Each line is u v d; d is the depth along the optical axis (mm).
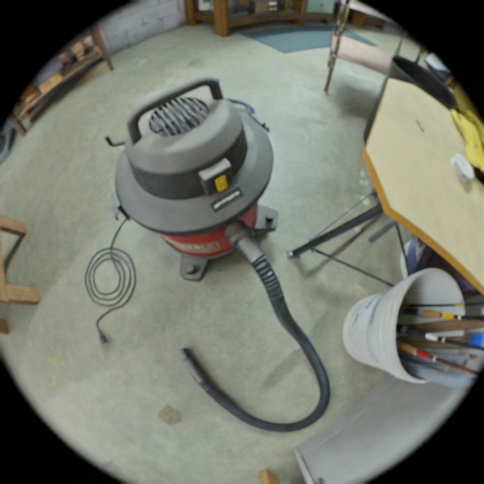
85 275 847
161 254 884
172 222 478
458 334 435
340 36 786
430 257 591
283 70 1288
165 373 741
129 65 1410
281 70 1288
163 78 1280
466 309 606
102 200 967
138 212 487
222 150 419
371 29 1948
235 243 564
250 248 552
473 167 329
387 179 304
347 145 1060
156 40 1587
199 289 842
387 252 881
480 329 438
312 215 932
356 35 1706
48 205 973
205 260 761
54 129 1193
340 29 744
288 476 581
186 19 1640
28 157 1123
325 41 1527
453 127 372
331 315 807
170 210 476
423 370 401
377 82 1313
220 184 445
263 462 614
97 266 862
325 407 661
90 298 824
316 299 827
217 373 746
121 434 635
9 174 1091
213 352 770
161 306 821
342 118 1129
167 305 823
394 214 294
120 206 527
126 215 543
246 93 1186
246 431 668
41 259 875
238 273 861
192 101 447
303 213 935
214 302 828
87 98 1283
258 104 1150
